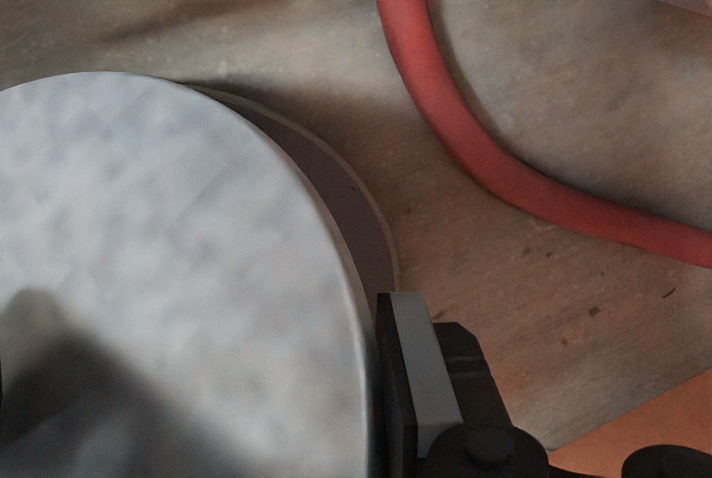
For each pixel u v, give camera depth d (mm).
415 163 204
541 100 214
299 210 114
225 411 104
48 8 159
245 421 102
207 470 101
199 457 102
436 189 209
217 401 105
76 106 137
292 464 99
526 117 214
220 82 177
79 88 139
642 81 227
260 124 173
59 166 131
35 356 116
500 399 98
